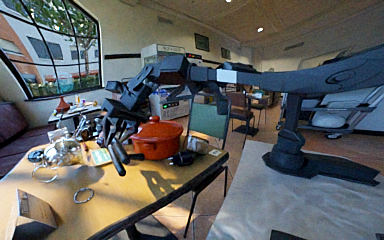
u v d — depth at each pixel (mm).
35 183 392
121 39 2866
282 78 154
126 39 2943
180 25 3816
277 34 5421
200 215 998
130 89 349
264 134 2359
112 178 430
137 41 3135
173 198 363
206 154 546
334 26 5919
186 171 455
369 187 497
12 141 1674
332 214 393
